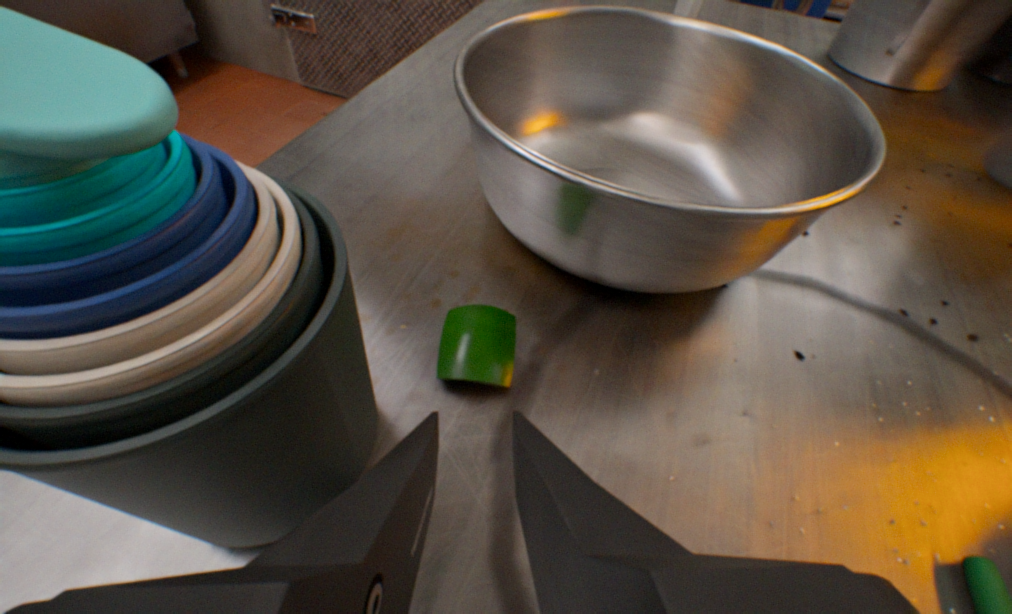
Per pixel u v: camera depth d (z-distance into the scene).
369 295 0.192
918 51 0.354
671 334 0.191
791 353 0.189
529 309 0.194
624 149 0.271
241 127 1.831
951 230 0.252
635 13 0.243
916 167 0.296
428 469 0.102
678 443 0.160
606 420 0.163
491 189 0.187
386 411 0.159
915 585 0.136
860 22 0.373
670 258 0.157
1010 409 0.179
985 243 0.247
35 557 0.124
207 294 0.070
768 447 0.161
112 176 0.062
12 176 0.057
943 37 0.343
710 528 0.142
